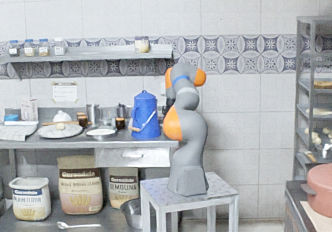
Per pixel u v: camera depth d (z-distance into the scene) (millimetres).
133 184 3978
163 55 3735
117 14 3964
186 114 2869
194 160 2892
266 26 3926
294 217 2181
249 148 4150
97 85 4097
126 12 3957
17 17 4007
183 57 4013
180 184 2919
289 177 4188
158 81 4066
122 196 4004
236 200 2899
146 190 2992
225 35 3958
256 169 4186
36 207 3801
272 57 3977
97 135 3499
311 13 3885
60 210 4063
